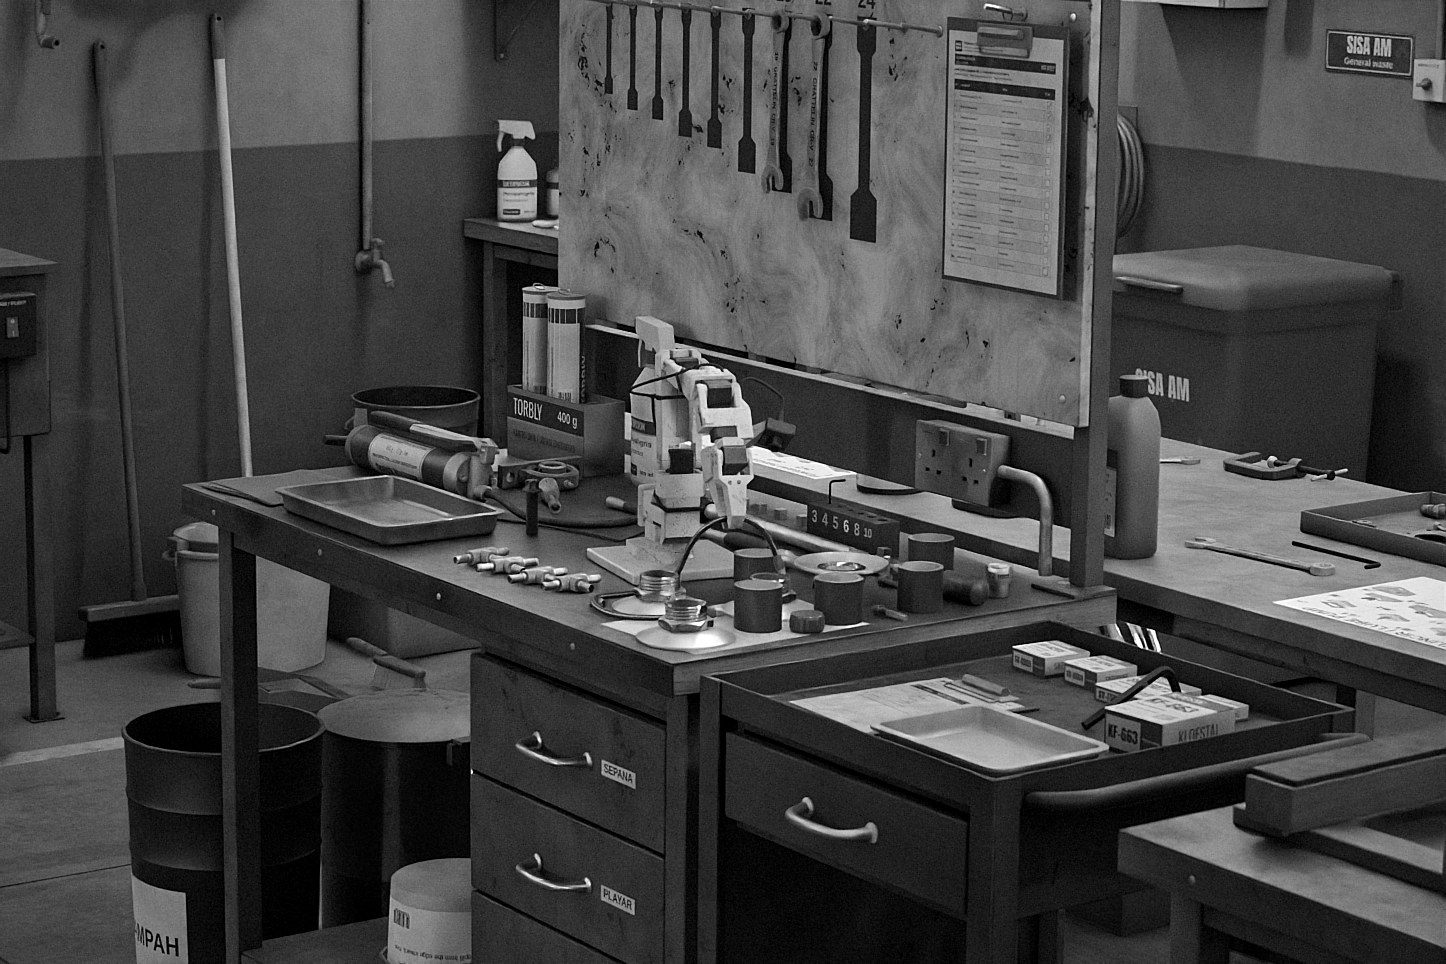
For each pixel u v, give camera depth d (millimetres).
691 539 3959
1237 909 3005
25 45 7148
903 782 3445
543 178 7949
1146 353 7067
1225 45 7605
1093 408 4061
